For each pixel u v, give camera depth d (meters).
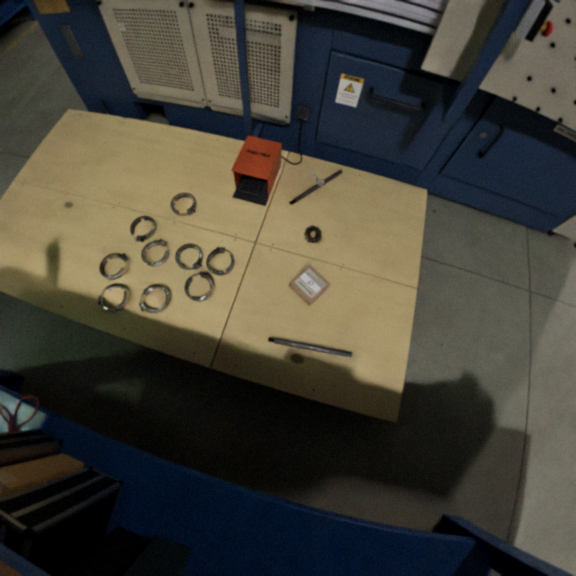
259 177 1.077
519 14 0.465
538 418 1.050
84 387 1.045
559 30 0.510
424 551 0.709
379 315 1.051
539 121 0.856
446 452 1.007
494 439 1.023
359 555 0.708
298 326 1.028
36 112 1.560
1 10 1.752
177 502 0.744
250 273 1.091
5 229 1.125
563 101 0.667
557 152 0.925
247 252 1.120
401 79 0.917
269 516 0.741
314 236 1.155
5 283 1.041
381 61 0.892
